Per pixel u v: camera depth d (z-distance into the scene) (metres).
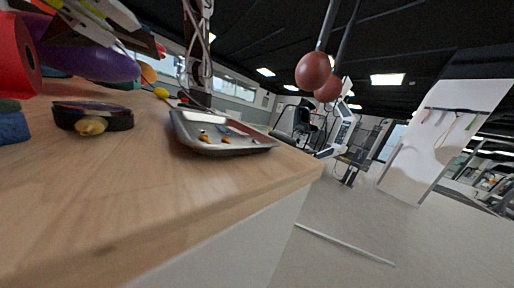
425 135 1.999
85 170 0.075
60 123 0.109
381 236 1.211
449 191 3.851
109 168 0.081
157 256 0.065
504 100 2.640
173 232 0.066
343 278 0.774
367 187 2.367
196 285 0.099
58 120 0.109
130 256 0.055
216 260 0.105
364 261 0.918
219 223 0.089
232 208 0.092
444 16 1.413
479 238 1.647
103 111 0.120
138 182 0.077
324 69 0.897
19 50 0.153
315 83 0.964
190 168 0.105
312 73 0.913
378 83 2.949
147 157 0.104
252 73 5.865
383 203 1.899
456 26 1.481
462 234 1.632
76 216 0.051
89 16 0.188
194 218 0.072
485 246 1.504
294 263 0.785
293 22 2.121
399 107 5.006
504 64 1.517
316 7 1.737
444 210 2.267
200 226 0.077
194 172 0.101
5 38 0.143
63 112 0.107
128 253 0.054
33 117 0.118
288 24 2.197
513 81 1.476
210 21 2.711
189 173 0.098
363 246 1.044
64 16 0.185
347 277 0.785
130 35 0.820
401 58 2.220
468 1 1.223
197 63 0.422
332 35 2.128
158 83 3.871
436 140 1.916
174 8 2.530
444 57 1.980
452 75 1.805
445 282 0.921
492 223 2.272
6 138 0.076
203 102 0.475
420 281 0.880
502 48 1.525
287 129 6.719
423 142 2.015
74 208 0.054
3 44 0.142
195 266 0.089
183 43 3.661
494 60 1.565
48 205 0.052
